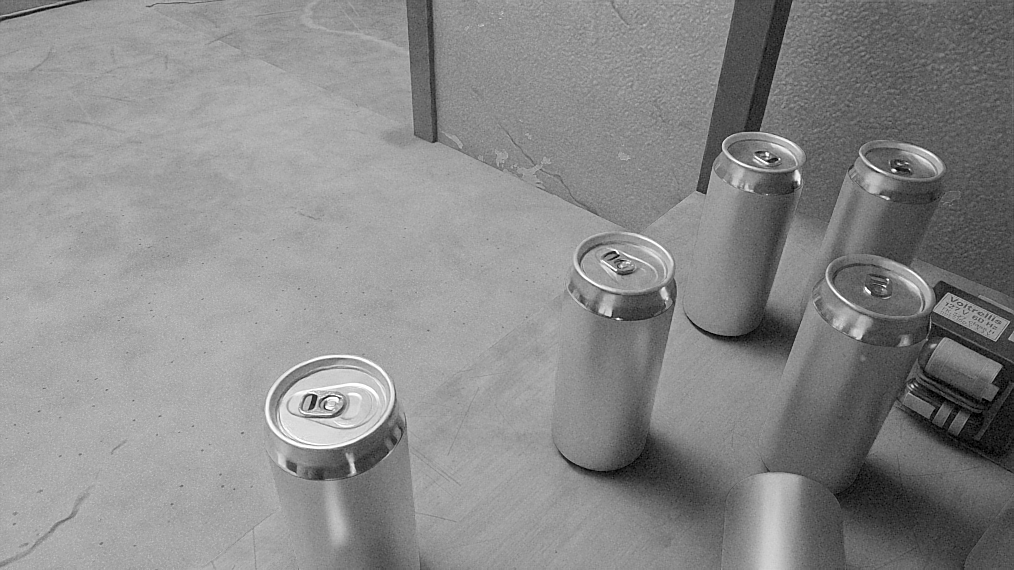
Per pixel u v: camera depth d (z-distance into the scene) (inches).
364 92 53.53
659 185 38.02
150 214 40.74
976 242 29.04
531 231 40.47
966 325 20.26
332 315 34.69
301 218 40.83
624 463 19.70
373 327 34.13
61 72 54.99
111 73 55.04
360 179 44.18
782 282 26.68
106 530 25.62
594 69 37.32
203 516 26.18
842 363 16.63
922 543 18.53
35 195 41.92
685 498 19.42
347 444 12.69
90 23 62.90
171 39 60.48
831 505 16.60
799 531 15.74
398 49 59.97
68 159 45.13
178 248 38.39
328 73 55.95
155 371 31.57
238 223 40.30
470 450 20.45
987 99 26.50
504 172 45.27
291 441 12.70
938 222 29.66
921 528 18.87
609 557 18.04
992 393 19.25
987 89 26.36
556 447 20.61
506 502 19.18
